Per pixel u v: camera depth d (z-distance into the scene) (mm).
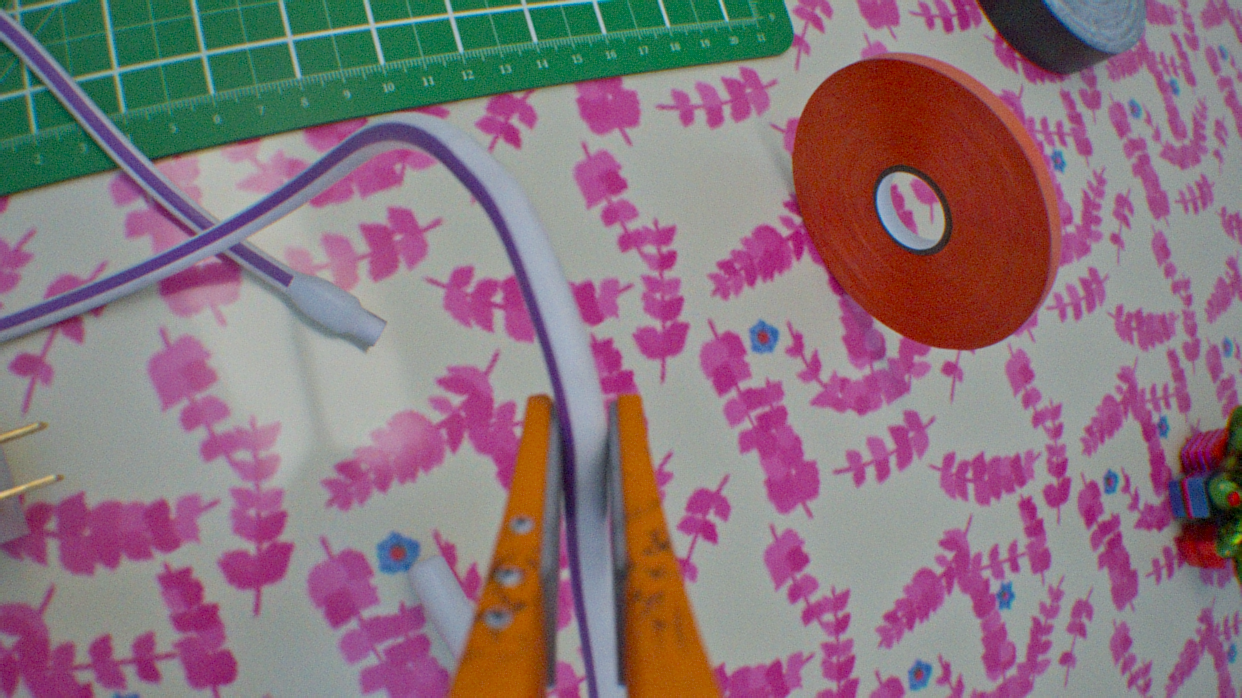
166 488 222
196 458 227
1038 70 398
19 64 215
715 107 313
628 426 122
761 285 310
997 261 260
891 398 329
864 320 328
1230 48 500
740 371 302
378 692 238
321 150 252
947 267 277
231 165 241
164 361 227
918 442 332
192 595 221
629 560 97
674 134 304
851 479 316
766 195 317
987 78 380
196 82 236
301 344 243
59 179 217
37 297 214
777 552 299
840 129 285
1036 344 368
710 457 293
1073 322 382
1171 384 411
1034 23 372
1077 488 369
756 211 314
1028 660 344
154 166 224
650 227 295
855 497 315
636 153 297
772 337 309
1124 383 393
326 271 249
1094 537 370
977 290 271
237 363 235
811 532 305
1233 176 472
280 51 248
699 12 312
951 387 343
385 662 240
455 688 79
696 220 303
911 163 268
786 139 324
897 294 301
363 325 242
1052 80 402
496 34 278
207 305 233
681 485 287
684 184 303
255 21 245
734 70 319
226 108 239
